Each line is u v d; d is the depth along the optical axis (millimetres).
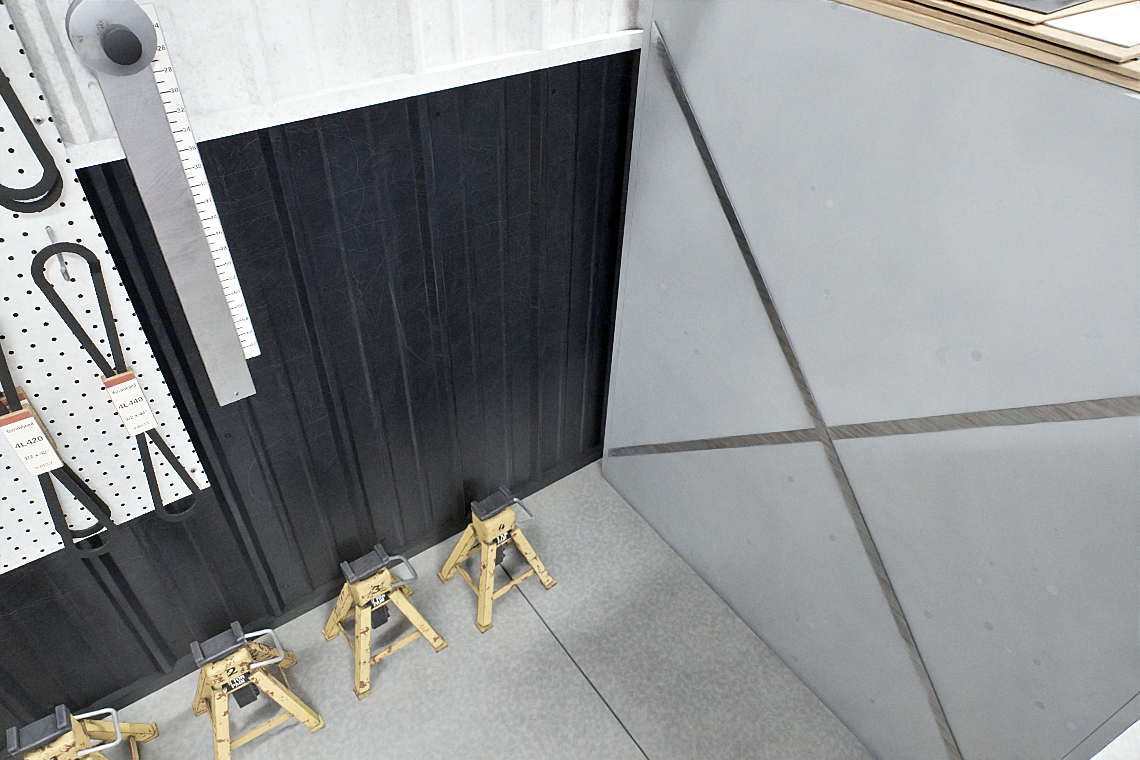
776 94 1062
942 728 1252
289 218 1105
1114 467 861
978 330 940
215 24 922
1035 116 794
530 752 1430
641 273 1491
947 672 1201
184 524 1328
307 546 1554
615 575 1740
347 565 1394
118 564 1292
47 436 983
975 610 1108
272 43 973
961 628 1143
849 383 1149
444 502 1751
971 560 1080
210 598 1471
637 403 1687
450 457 1652
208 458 1259
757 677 1560
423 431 1570
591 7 1233
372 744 1432
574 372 1769
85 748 1213
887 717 1368
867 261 1040
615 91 1364
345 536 1608
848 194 1025
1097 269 799
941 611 1164
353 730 1451
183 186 977
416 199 1240
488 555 1554
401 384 1456
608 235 1571
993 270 895
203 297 1080
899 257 995
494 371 1597
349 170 1139
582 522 1855
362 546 1655
